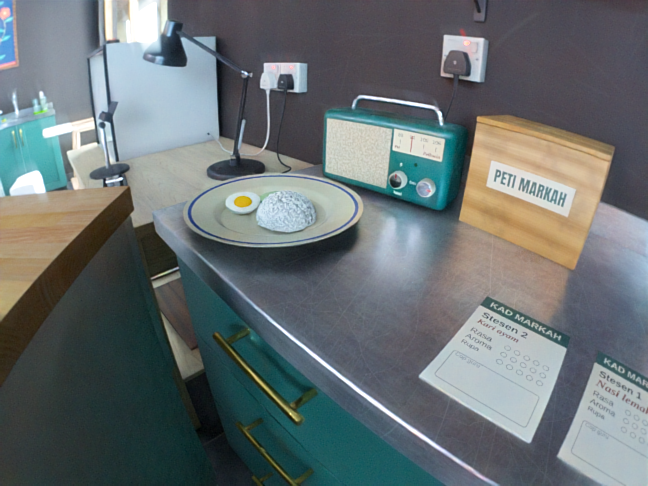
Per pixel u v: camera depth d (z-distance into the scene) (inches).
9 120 95.28
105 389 13.36
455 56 22.09
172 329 43.67
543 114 20.82
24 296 8.66
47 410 8.92
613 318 12.20
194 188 33.18
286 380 15.84
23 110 102.66
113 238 15.44
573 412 8.39
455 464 7.66
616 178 18.16
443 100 26.46
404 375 10.34
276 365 16.07
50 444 8.59
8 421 6.84
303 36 35.00
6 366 7.33
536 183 16.17
